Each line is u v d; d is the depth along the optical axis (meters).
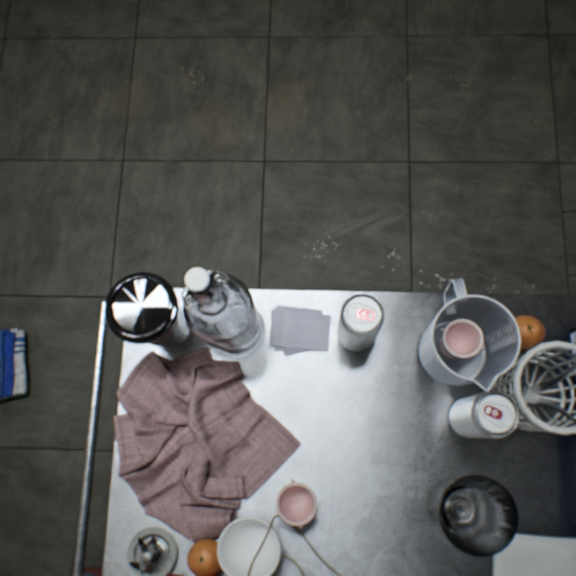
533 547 0.845
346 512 0.873
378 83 2.010
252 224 1.917
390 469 0.884
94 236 1.934
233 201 1.938
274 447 0.898
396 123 1.973
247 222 1.919
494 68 2.001
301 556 0.863
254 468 0.893
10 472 1.775
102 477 1.759
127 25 2.112
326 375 0.920
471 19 2.048
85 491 0.920
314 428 0.903
